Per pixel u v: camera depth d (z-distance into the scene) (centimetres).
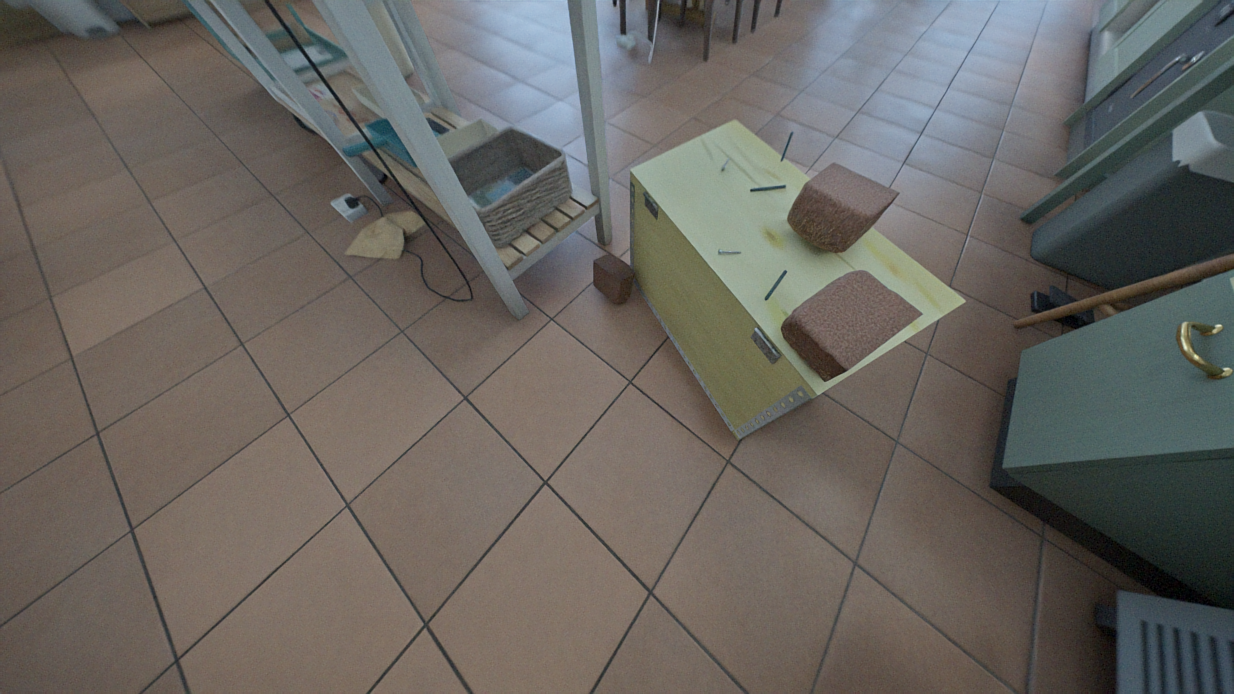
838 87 158.5
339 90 119.1
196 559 58.3
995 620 55.9
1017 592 57.9
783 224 52.9
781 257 50.0
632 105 145.9
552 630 54.2
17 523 60.6
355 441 69.2
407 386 75.8
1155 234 81.6
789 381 44.6
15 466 65.6
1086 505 54.3
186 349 79.7
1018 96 156.9
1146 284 66.3
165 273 91.8
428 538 60.6
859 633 54.7
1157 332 51.5
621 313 87.5
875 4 224.3
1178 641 45.2
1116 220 84.0
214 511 62.2
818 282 47.3
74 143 123.4
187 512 62.0
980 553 60.9
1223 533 43.8
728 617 55.5
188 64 159.1
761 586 57.7
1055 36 198.9
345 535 60.6
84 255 94.8
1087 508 54.5
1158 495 45.9
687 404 74.7
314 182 113.9
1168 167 74.6
